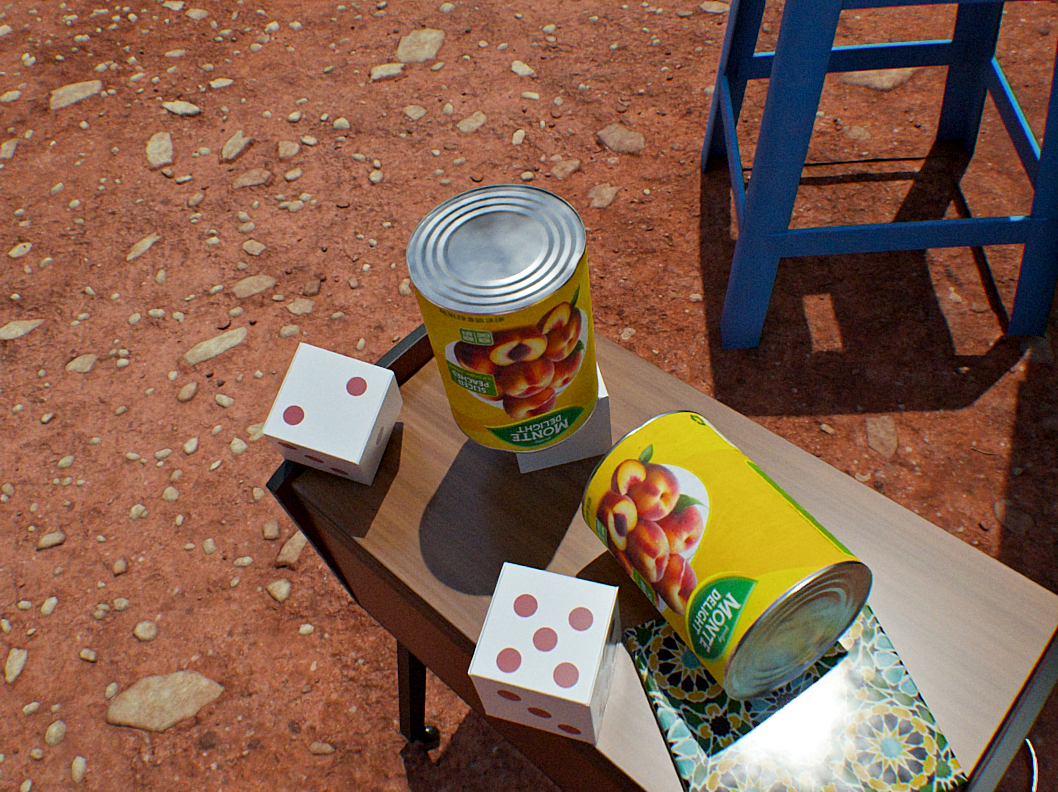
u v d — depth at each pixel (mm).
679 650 414
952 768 369
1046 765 774
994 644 403
